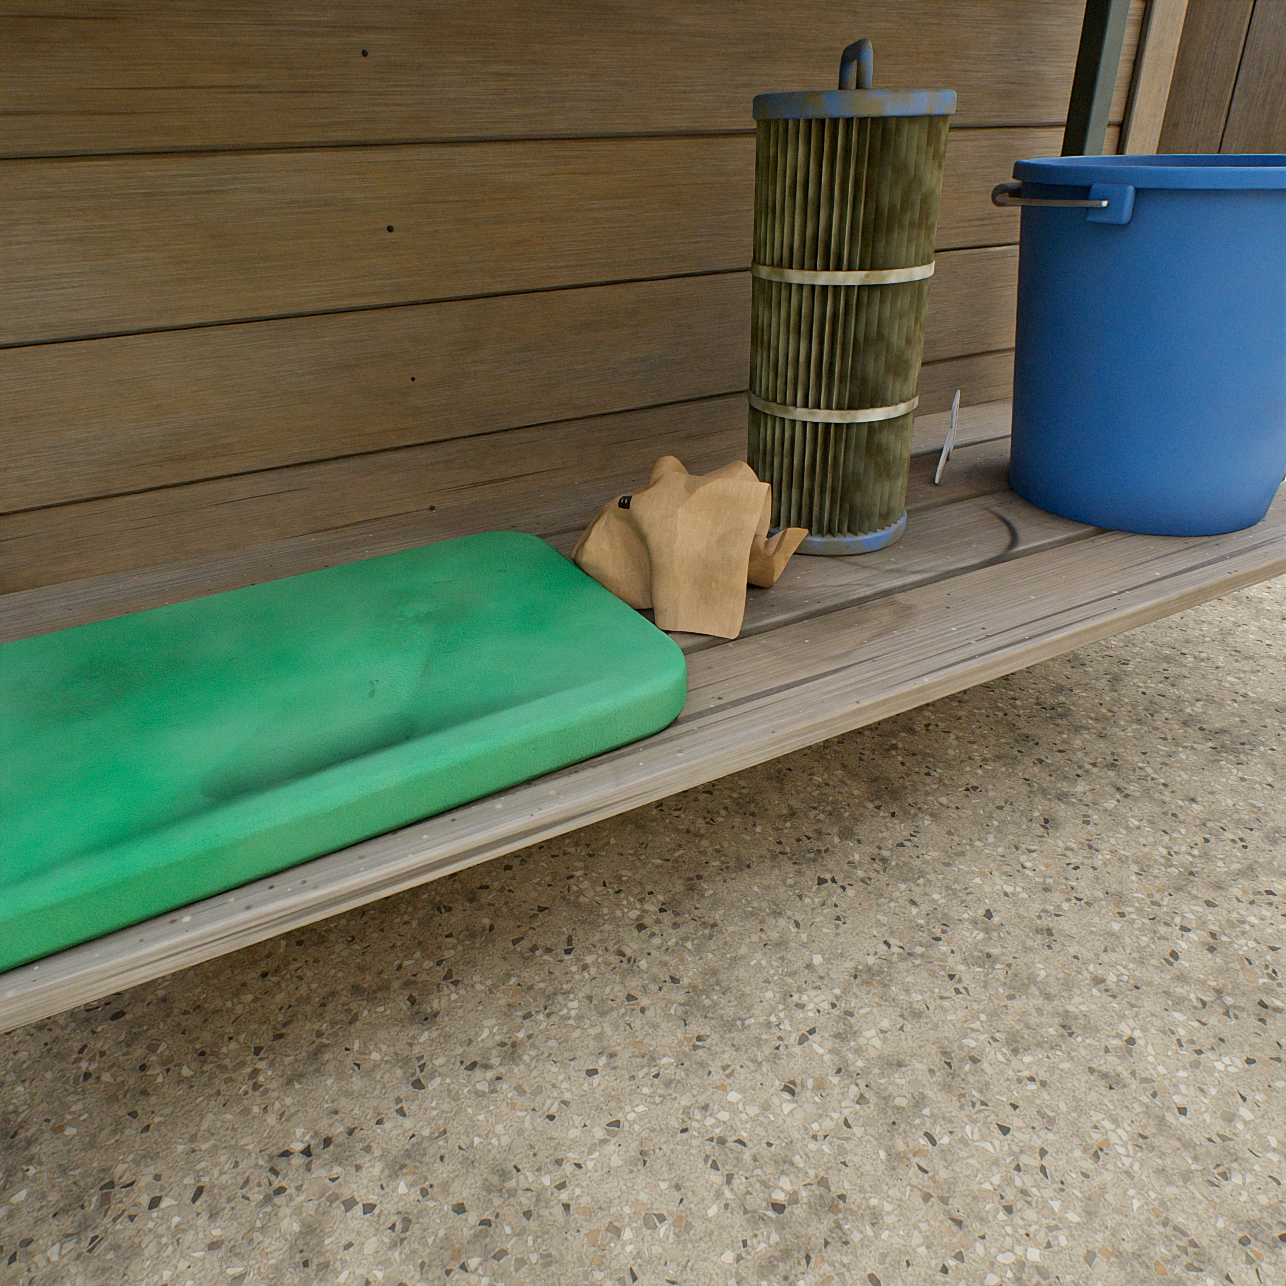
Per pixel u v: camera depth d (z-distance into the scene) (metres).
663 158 0.812
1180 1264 0.459
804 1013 0.597
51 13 0.583
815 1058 0.568
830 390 0.626
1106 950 0.636
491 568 0.592
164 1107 0.548
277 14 0.638
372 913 0.683
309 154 0.685
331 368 0.756
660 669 0.477
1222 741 0.845
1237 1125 0.522
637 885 0.702
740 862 0.721
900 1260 0.465
